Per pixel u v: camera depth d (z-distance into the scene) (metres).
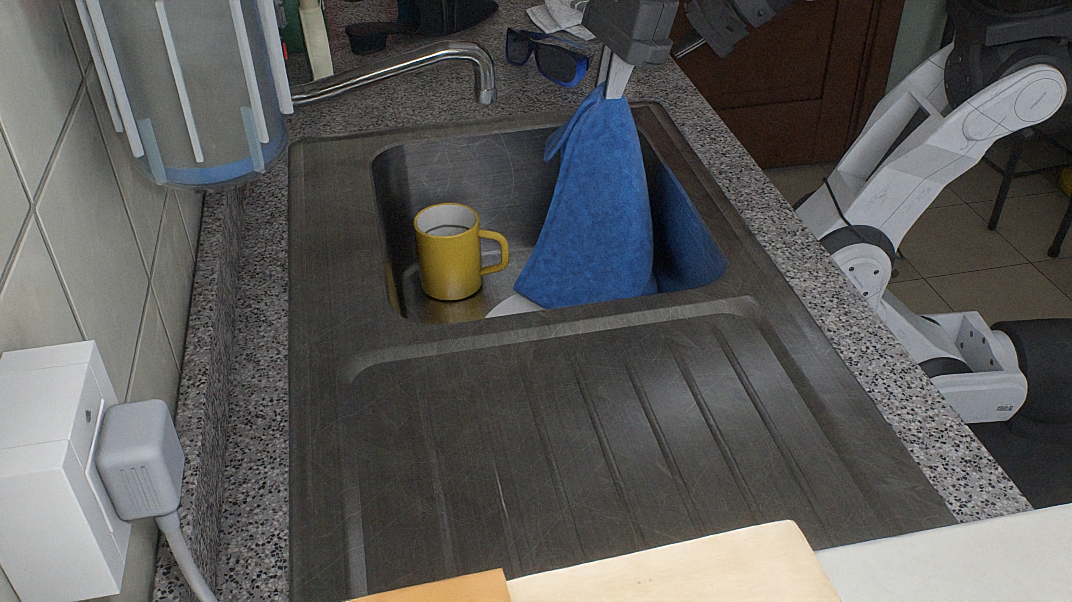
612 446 0.756
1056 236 2.462
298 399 0.796
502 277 1.225
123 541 0.412
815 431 0.764
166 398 0.678
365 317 0.884
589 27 1.031
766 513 0.699
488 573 0.187
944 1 2.655
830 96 2.764
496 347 0.856
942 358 1.652
